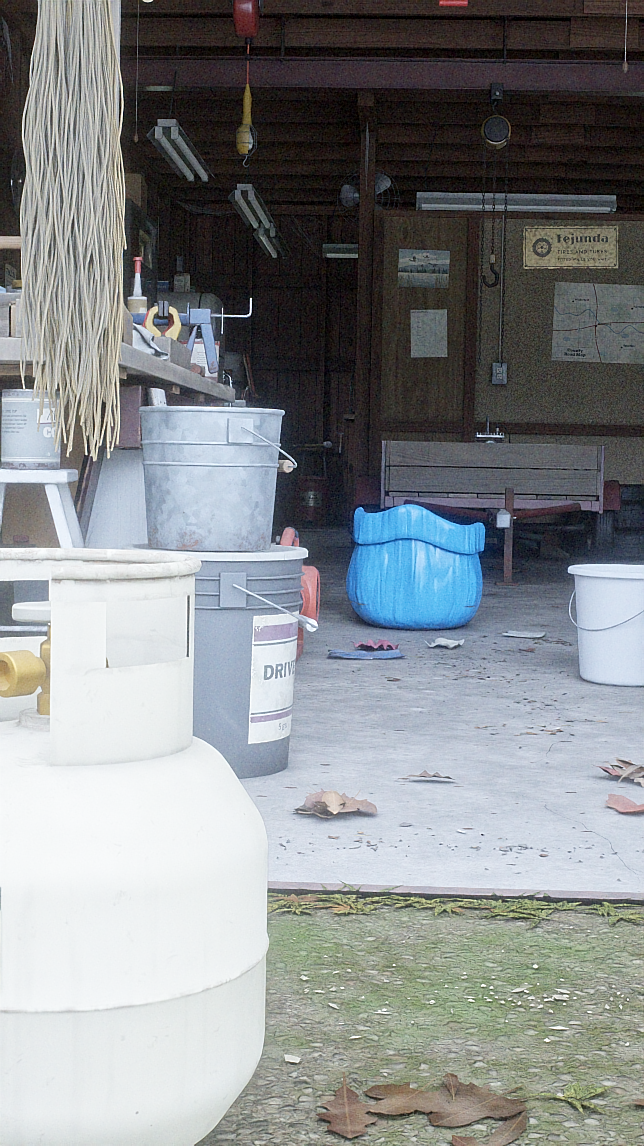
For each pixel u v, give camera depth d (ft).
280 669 8.747
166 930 3.476
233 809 3.724
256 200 32.202
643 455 30.988
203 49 28.307
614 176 37.891
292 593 8.779
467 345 30.945
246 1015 3.712
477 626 16.929
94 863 3.410
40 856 3.395
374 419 31.135
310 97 30.243
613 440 30.996
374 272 30.935
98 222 7.879
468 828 7.596
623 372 30.895
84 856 3.410
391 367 31.110
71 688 3.536
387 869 6.803
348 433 42.197
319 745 9.719
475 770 9.030
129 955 3.434
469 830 7.555
